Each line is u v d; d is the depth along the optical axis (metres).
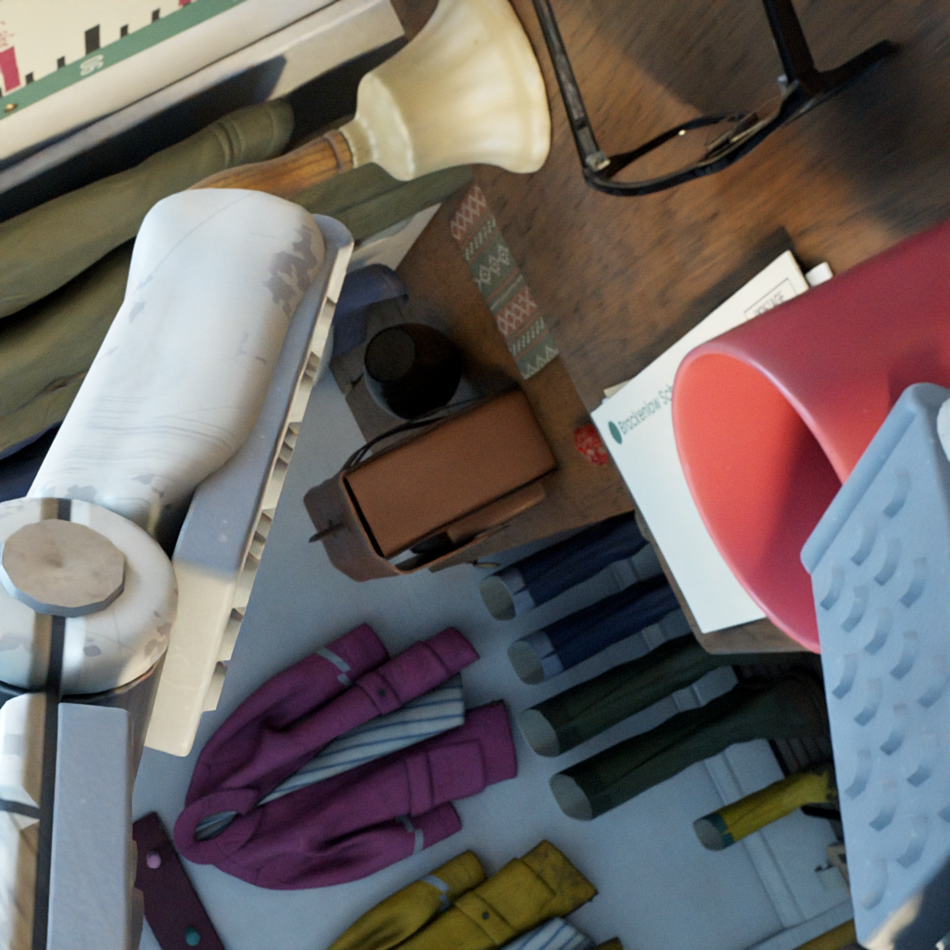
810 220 0.479
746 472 0.407
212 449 0.084
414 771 2.766
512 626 2.852
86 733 0.071
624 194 0.491
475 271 1.793
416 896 2.777
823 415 0.332
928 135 0.409
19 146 0.993
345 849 2.802
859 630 0.099
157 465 0.082
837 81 0.391
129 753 0.071
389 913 2.778
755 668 2.742
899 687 0.093
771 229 0.503
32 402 1.298
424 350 1.963
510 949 2.799
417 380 1.971
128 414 0.086
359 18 1.032
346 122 1.058
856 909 0.092
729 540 0.407
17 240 0.952
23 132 0.973
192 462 0.083
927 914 0.087
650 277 0.601
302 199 1.060
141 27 0.900
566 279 0.678
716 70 0.489
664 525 0.692
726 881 2.888
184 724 0.088
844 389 0.333
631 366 0.657
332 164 0.634
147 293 0.094
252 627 2.833
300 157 0.632
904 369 0.332
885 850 0.090
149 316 0.093
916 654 0.092
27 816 0.068
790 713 2.538
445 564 2.649
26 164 1.014
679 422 0.396
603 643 2.673
